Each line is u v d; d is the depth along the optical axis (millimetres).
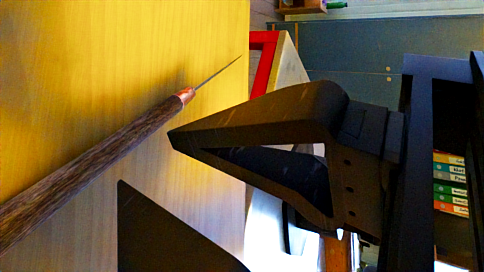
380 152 71
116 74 132
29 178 97
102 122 124
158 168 153
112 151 115
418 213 58
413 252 52
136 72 143
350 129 80
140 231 69
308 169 103
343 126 82
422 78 96
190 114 180
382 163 71
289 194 97
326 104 83
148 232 67
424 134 75
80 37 117
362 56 2147
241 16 256
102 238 121
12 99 94
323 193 99
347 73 2174
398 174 69
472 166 87
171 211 160
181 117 172
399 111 88
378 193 77
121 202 85
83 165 105
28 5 100
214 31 212
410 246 53
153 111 142
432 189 62
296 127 81
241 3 258
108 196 124
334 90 88
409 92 95
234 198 226
